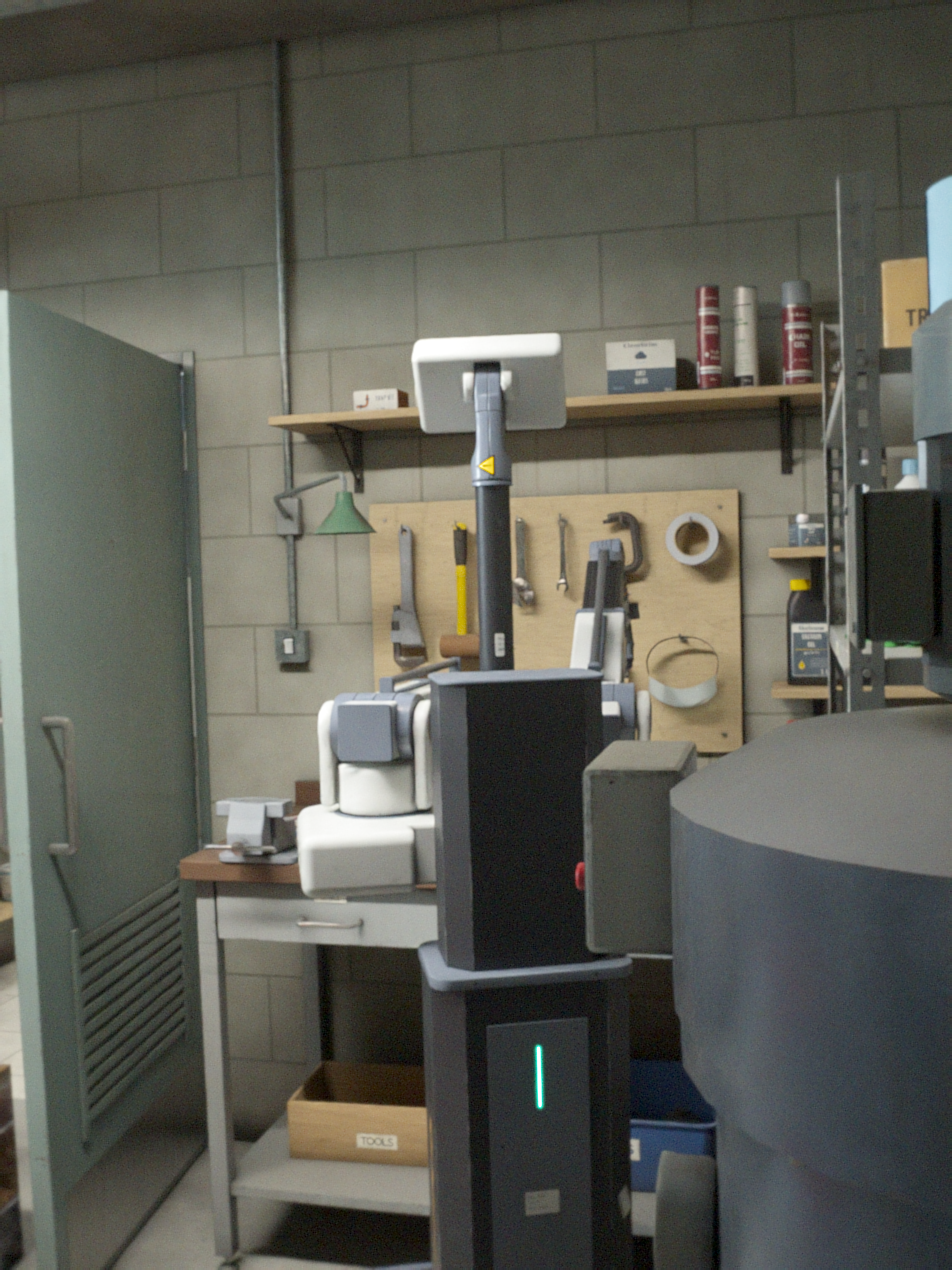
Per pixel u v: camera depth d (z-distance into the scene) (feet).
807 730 2.884
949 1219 2.180
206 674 10.580
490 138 9.768
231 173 10.298
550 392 6.099
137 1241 9.071
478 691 5.464
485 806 5.490
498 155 9.760
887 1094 2.149
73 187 10.650
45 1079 7.862
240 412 10.385
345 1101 9.671
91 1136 8.471
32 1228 9.269
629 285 9.573
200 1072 10.522
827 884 2.216
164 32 9.864
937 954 2.075
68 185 10.660
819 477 9.313
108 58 10.313
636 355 9.010
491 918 5.515
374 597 10.119
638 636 9.630
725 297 9.407
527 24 9.651
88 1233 8.351
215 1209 8.588
